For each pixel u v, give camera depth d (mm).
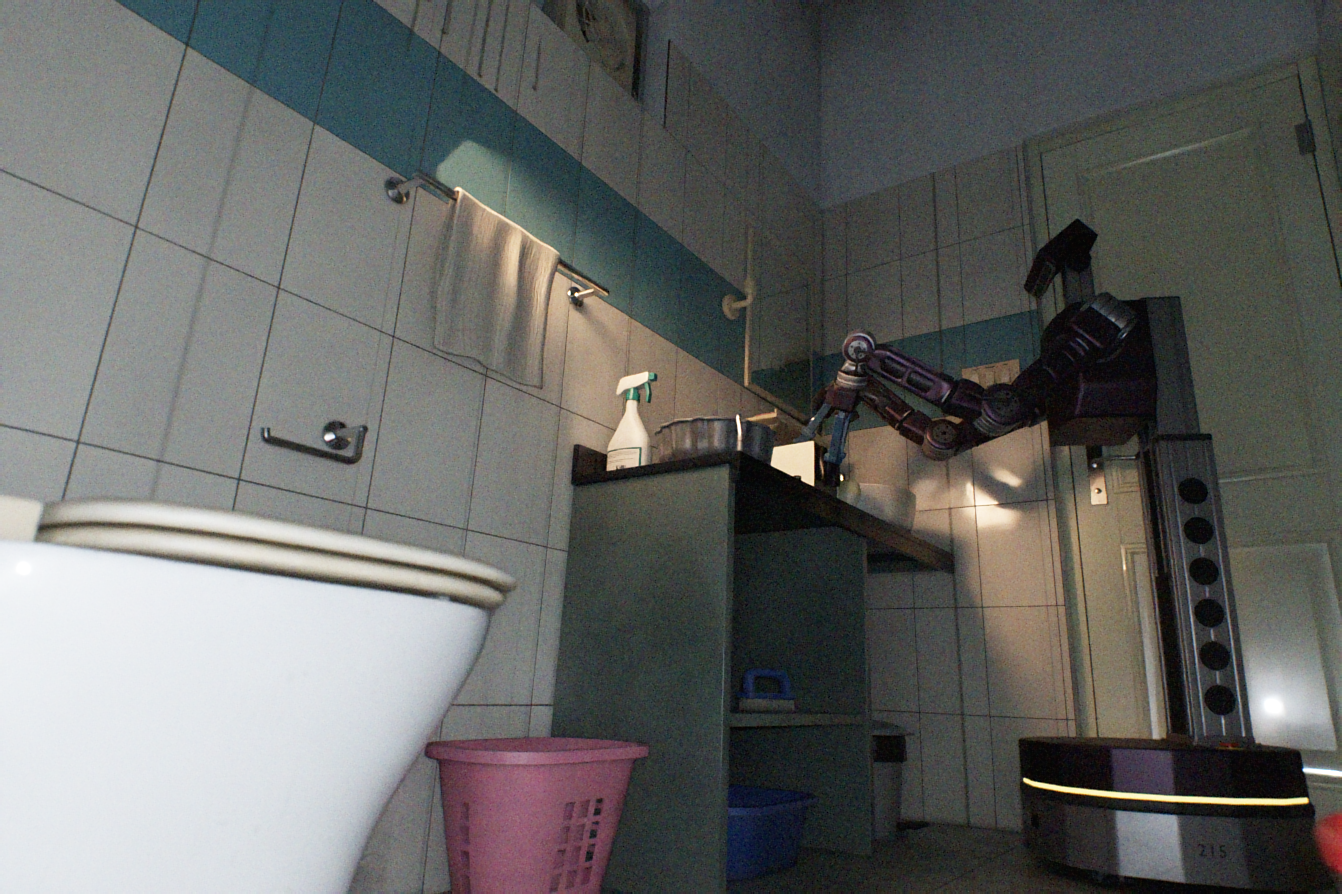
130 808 517
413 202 1444
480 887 1146
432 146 1497
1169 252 2353
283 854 607
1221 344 2214
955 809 2234
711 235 2310
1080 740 1718
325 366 1260
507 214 1635
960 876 1582
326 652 605
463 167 1554
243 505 1128
